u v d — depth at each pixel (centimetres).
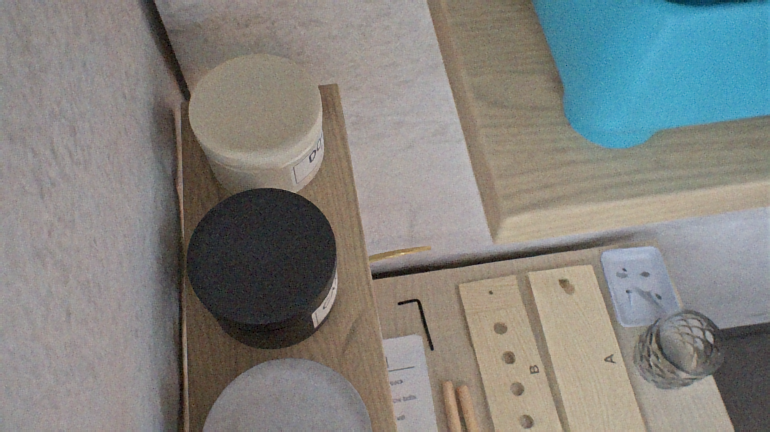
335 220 43.3
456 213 80.6
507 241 20.1
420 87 57.7
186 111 47.5
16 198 20.9
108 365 27.2
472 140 21.0
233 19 46.9
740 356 170.1
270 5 46.3
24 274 20.8
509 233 19.6
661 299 87.6
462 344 85.2
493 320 85.7
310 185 44.6
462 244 89.0
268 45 49.8
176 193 45.2
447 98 59.4
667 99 16.8
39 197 22.6
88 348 25.1
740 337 172.5
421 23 50.6
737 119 20.3
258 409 32.1
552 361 82.3
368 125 61.6
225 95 41.2
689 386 82.6
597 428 78.4
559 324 84.5
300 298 34.8
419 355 84.2
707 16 14.1
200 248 36.1
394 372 83.2
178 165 47.4
